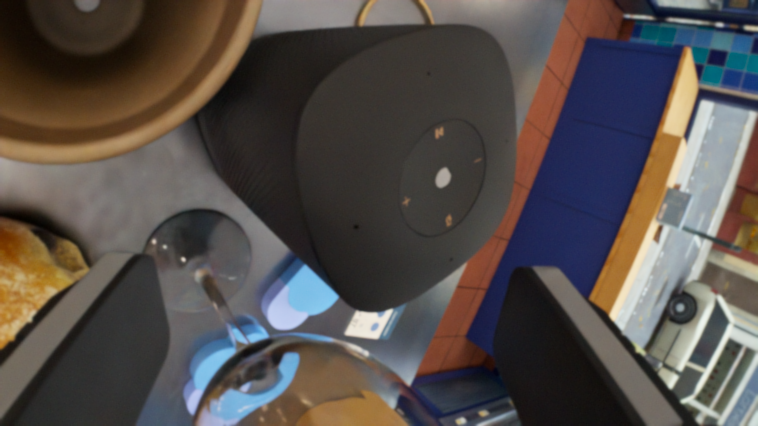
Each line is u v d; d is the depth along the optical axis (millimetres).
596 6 1967
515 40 337
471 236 152
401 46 108
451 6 280
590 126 1921
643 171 1672
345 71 101
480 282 2131
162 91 122
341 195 110
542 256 2000
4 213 156
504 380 69
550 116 2013
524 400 60
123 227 197
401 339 384
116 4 154
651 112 1695
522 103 373
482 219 152
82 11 146
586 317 53
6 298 128
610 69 1876
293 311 275
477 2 294
